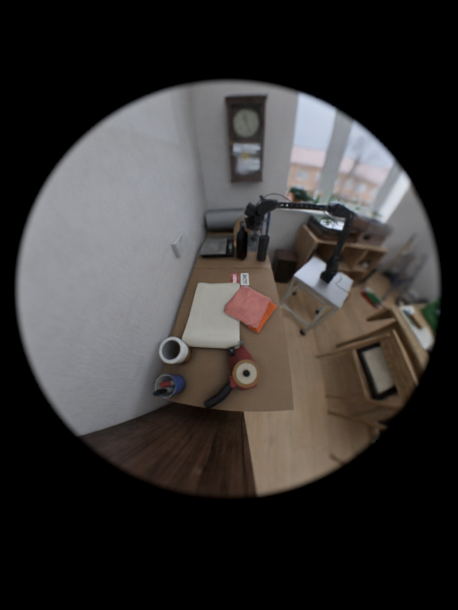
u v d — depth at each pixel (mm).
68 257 150
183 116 412
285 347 458
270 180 932
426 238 806
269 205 539
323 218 1144
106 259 241
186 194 664
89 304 200
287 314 1312
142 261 378
